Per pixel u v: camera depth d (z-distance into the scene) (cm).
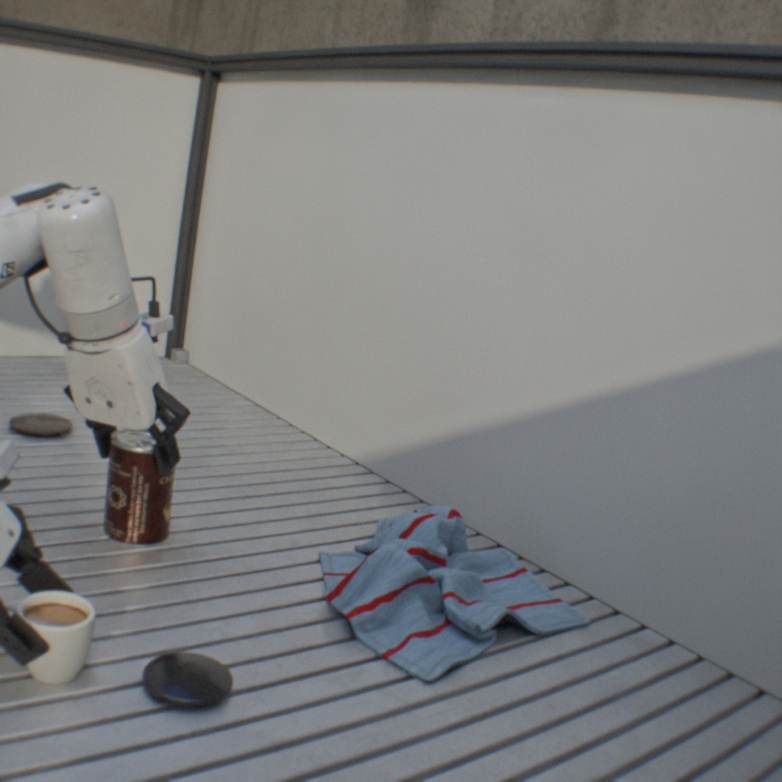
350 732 67.9
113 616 78.8
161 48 161.6
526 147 108.1
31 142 154.1
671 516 92.4
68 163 159.7
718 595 87.7
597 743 72.3
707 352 88.9
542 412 106.8
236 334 165.2
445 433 120.4
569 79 102.3
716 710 78.5
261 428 145.4
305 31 182.3
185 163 174.8
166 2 237.8
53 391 145.4
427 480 123.4
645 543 95.0
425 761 65.6
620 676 83.0
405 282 126.6
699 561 89.6
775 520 82.8
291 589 91.0
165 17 239.0
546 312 106.1
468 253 116.5
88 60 156.3
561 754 69.0
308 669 76.2
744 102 84.4
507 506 111.5
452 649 82.9
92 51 156.3
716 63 83.5
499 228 112.0
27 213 79.1
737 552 86.1
